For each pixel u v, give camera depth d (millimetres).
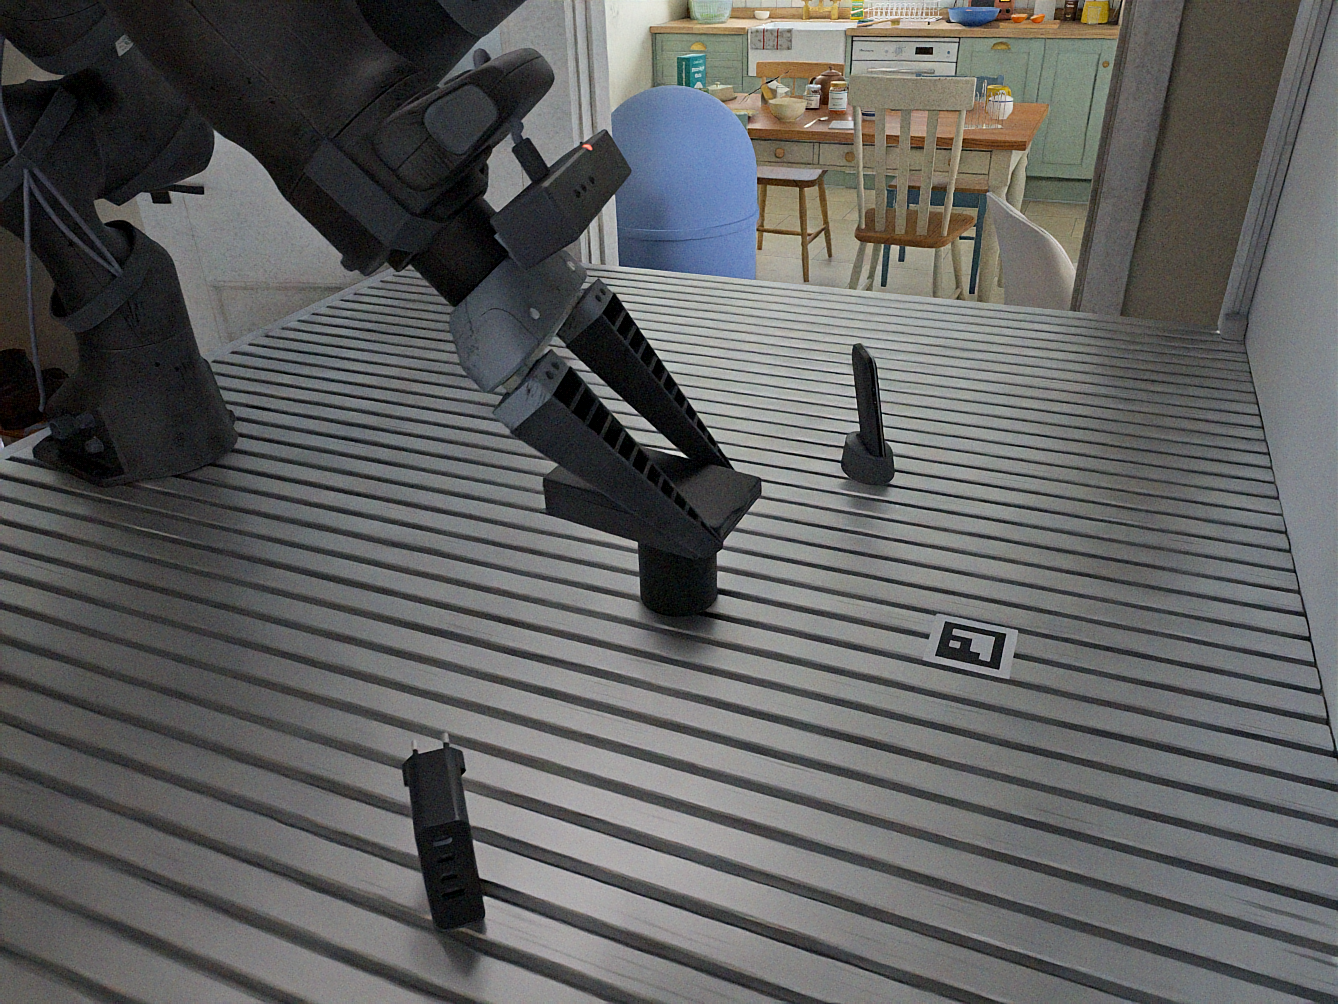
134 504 1021
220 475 1070
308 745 708
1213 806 640
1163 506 968
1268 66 1440
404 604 855
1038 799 649
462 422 1172
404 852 624
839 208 5751
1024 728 706
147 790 674
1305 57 1198
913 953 554
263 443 1136
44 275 2703
